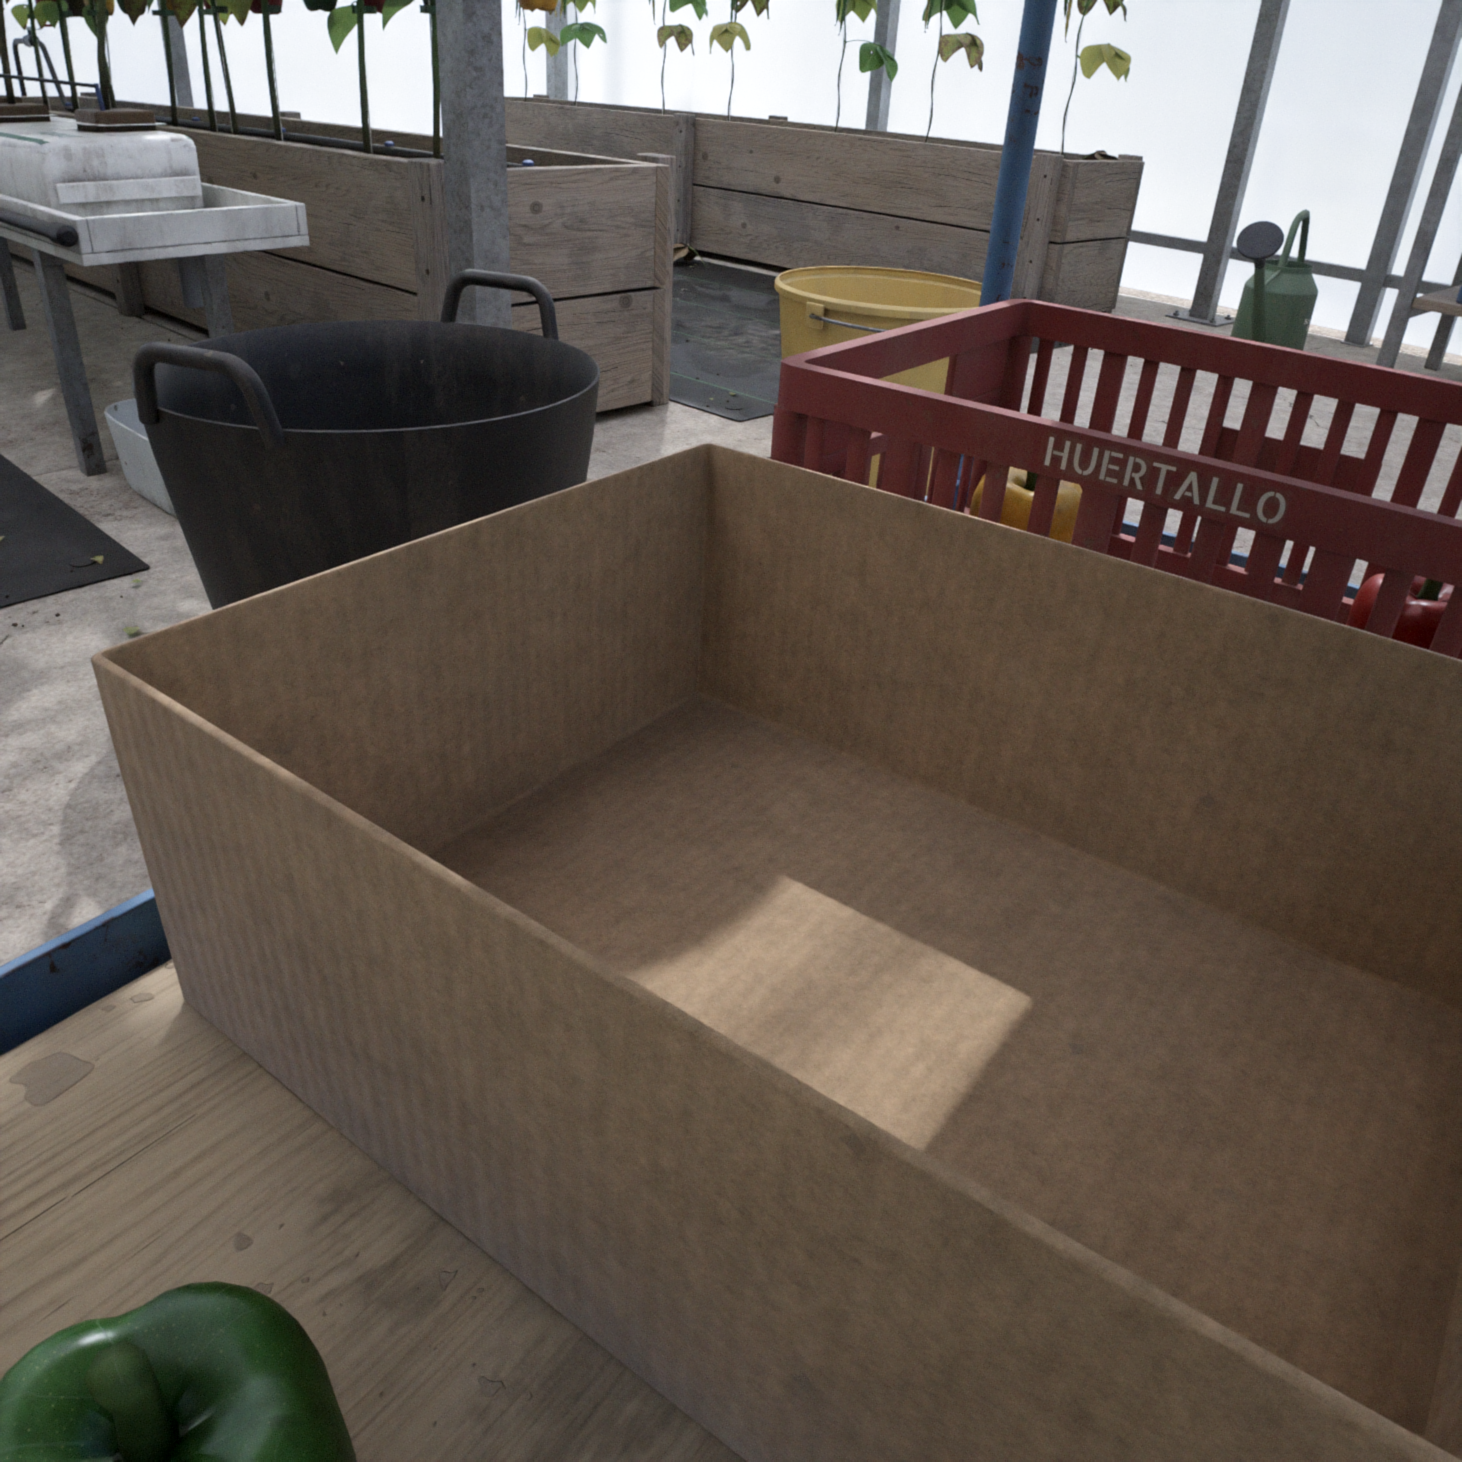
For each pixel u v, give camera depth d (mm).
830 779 535
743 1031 394
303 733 396
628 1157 246
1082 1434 191
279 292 1826
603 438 1661
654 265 1673
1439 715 383
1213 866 458
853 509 496
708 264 3105
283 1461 187
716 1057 211
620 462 1569
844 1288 216
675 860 475
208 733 292
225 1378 202
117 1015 388
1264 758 428
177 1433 197
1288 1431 162
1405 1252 328
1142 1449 183
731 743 558
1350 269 2681
